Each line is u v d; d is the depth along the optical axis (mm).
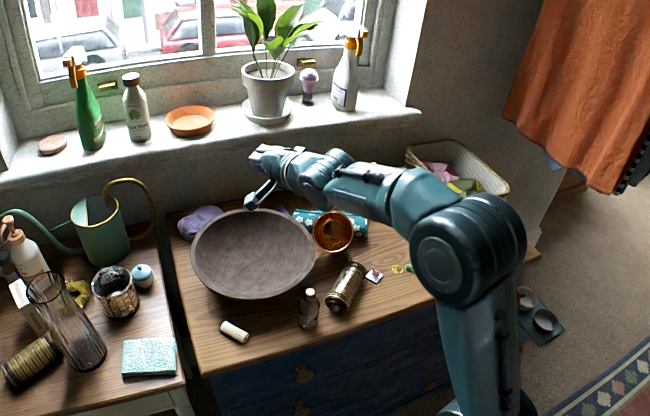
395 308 832
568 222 2372
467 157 1160
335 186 490
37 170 743
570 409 1419
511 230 358
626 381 1521
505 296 362
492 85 1216
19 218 807
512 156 1508
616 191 931
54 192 817
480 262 329
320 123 997
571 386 1507
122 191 901
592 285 1974
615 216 2488
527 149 1525
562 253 2146
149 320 746
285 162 599
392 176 424
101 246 787
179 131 872
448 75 1115
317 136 1041
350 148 1134
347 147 1127
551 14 910
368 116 1051
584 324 1768
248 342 732
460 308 365
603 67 836
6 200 766
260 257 881
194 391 1359
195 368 1429
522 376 1539
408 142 1217
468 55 1098
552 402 1449
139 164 863
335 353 857
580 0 847
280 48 815
